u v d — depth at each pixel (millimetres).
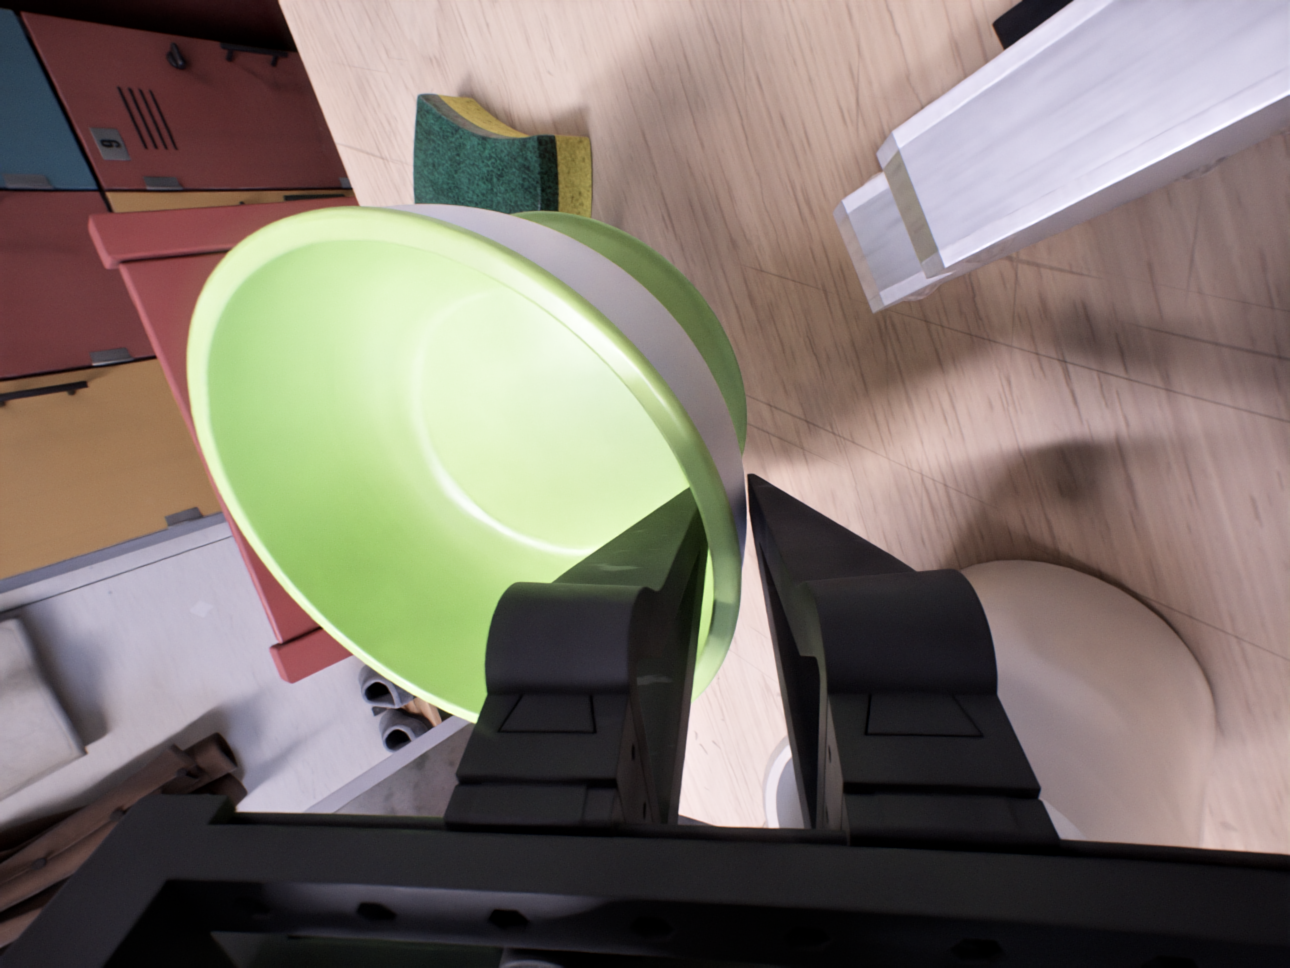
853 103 186
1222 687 172
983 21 161
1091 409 171
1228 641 168
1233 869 59
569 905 65
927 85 173
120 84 1225
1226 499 159
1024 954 60
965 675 76
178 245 497
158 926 71
